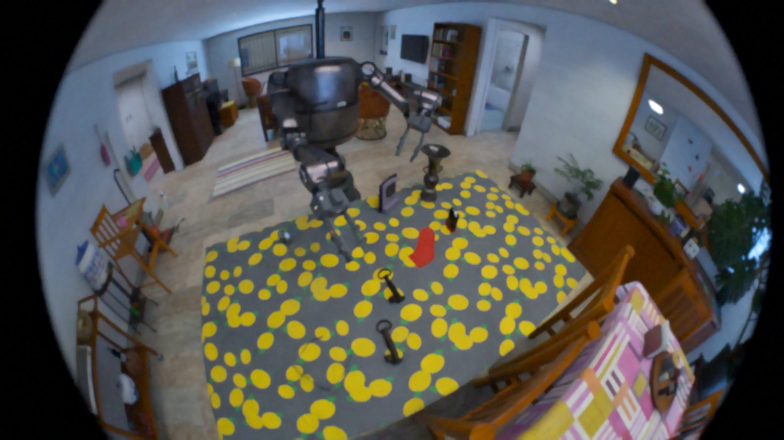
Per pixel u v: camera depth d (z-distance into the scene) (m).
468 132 3.678
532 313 0.702
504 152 3.465
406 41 4.162
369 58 5.991
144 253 1.346
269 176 2.545
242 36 3.745
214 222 1.919
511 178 2.608
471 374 0.555
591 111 1.702
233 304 0.631
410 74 4.291
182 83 1.911
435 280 0.798
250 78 4.613
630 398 0.379
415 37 3.839
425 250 0.888
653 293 1.086
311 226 0.940
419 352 0.606
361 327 0.652
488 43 2.619
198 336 1.081
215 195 2.225
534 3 1.574
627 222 1.337
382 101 2.923
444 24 2.928
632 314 0.678
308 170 0.598
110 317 0.539
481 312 0.710
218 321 0.570
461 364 0.580
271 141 3.278
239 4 1.575
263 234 0.881
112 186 0.875
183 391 0.721
